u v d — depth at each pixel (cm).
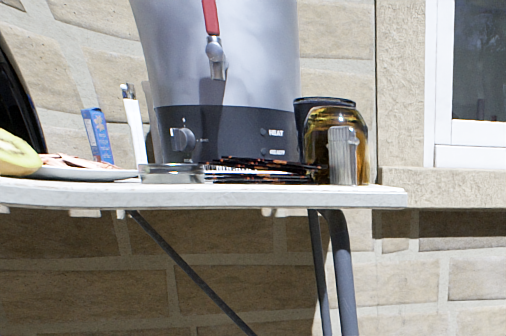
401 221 115.5
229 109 68.0
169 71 66.3
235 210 104.1
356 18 99.4
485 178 113.4
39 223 94.2
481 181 113.4
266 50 68.4
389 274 118.7
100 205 43.6
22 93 73.9
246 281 109.2
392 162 109.9
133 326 105.2
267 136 72.0
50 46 87.9
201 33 64.2
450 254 122.0
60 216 94.7
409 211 115.4
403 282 120.5
